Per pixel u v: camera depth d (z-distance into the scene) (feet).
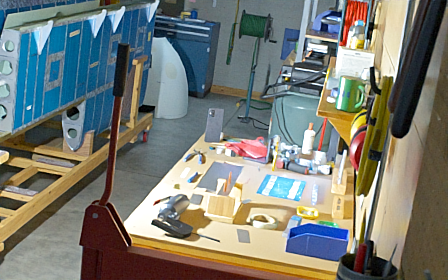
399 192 4.988
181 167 10.469
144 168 20.309
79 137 17.418
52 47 14.602
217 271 5.894
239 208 9.087
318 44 16.288
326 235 8.241
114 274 6.043
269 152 11.156
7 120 13.353
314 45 16.183
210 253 7.835
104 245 6.016
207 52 29.719
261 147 11.545
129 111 21.317
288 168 11.033
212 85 31.860
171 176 10.014
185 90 26.757
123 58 5.689
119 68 5.706
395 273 3.307
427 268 2.804
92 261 6.057
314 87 15.517
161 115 26.104
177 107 26.349
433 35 2.529
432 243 2.801
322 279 7.709
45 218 15.885
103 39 17.706
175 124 25.556
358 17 12.360
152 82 26.021
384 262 3.461
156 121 25.600
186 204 8.659
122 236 5.979
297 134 15.673
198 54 29.794
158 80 26.037
